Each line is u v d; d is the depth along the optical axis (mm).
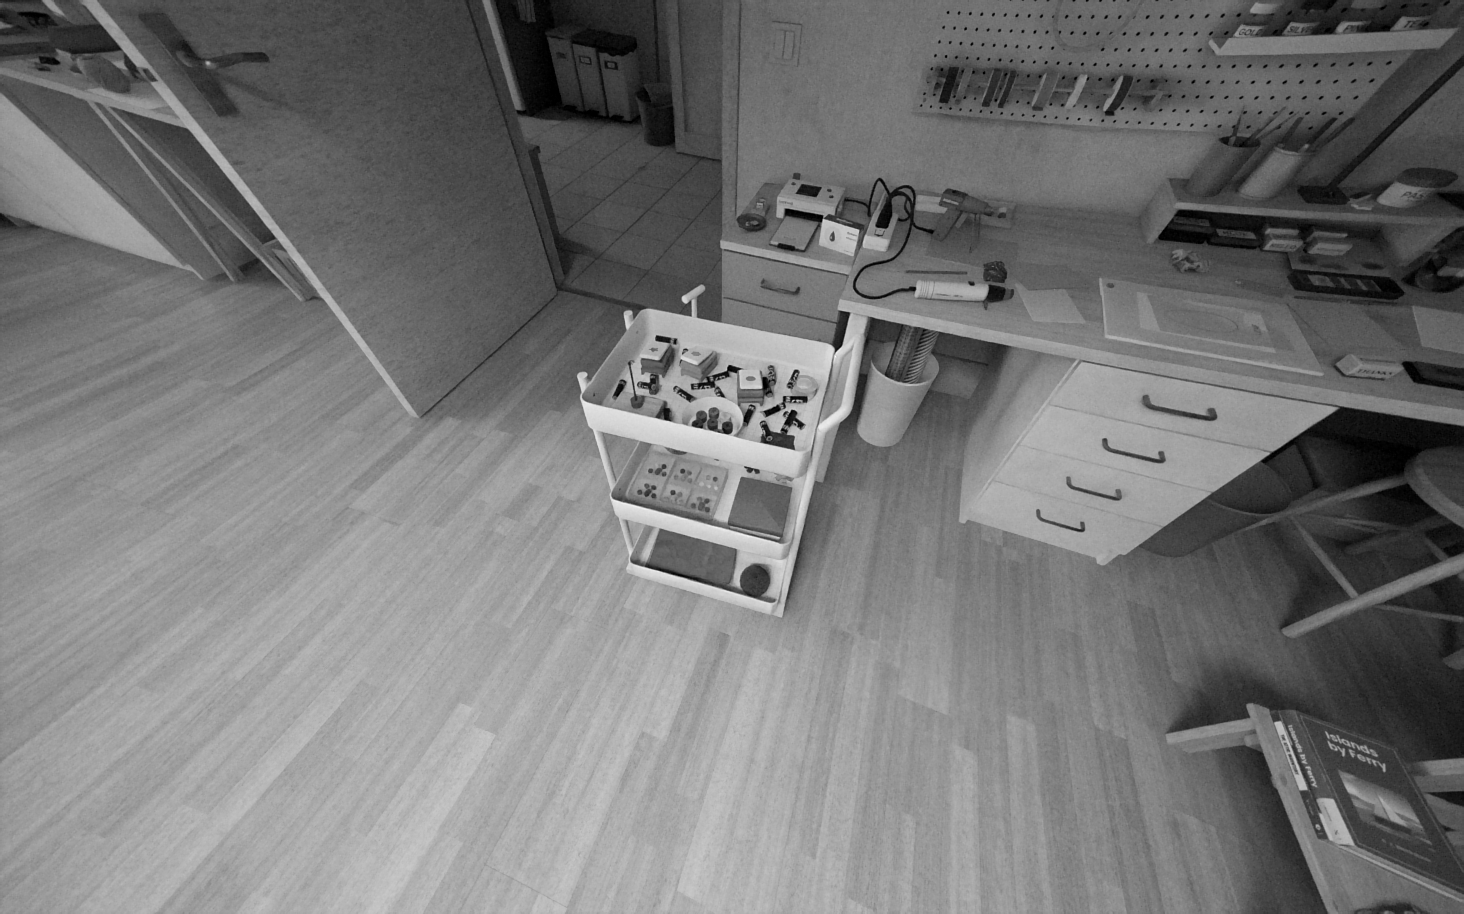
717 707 1267
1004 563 1554
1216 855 1146
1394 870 938
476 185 1844
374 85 1470
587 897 1053
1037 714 1287
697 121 3440
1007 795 1179
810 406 980
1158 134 1325
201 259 2358
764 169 1683
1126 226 1404
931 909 1058
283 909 1056
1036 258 1296
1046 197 1481
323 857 1098
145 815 1154
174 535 1561
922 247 1328
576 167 3412
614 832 1113
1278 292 1191
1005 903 1071
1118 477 1288
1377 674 1405
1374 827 947
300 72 1318
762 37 1444
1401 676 1406
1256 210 1242
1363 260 1228
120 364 2016
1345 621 1490
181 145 2235
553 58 3856
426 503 1641
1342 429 1699
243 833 1127
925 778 1190
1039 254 1309
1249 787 1225
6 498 1639
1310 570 1585
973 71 1315
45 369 1985
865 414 1790
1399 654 1442
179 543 1544
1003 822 1149
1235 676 1376
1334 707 1347
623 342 1000
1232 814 1191
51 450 1753
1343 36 1071
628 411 926
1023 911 1066
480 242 1920
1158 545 1564
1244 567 1581
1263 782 1234
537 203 2212
